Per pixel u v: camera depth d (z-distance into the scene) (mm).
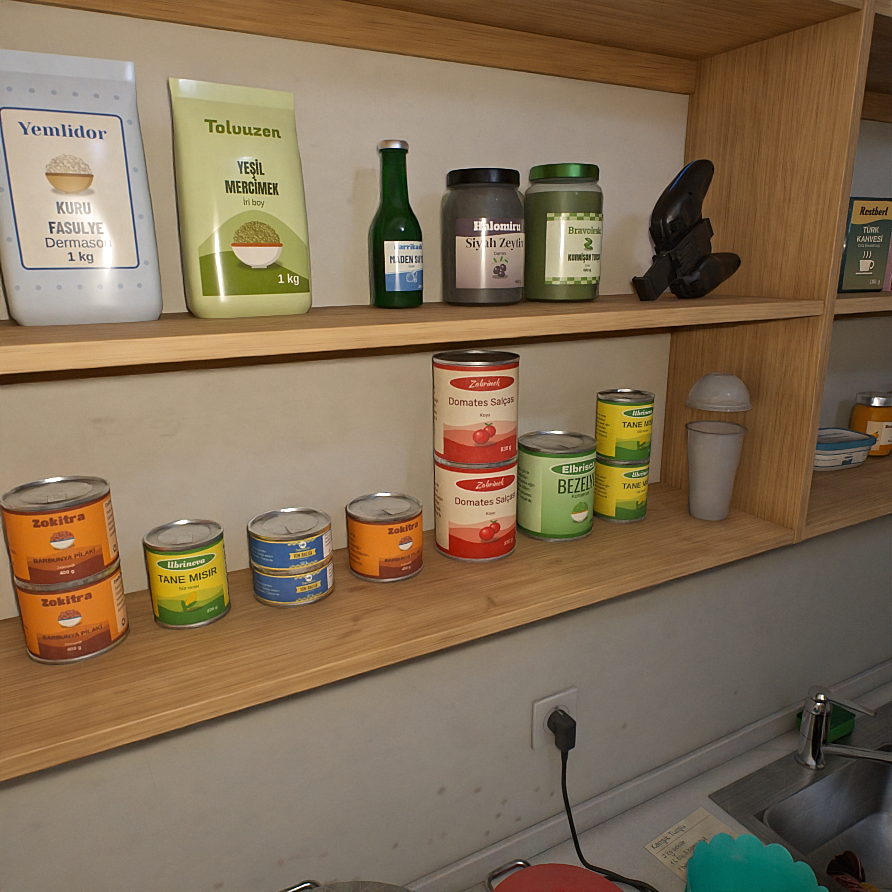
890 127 1170
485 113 813
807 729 1303
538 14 745
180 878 848
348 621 677
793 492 886
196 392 728
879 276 965
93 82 566
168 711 545
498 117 822
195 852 850
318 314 661
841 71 765
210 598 670
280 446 785
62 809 760
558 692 1090
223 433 751
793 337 858
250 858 889
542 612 712
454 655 975
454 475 785
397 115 764
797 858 1119
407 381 843
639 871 1101
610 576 768
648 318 691
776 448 899
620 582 758
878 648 1556
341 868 964
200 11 642
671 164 963
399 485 871
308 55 707
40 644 605
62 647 605
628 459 897
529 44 807
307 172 732
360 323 568
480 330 602
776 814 1238
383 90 751
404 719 958
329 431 810
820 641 1431
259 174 618
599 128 893
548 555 823
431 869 1047
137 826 806
